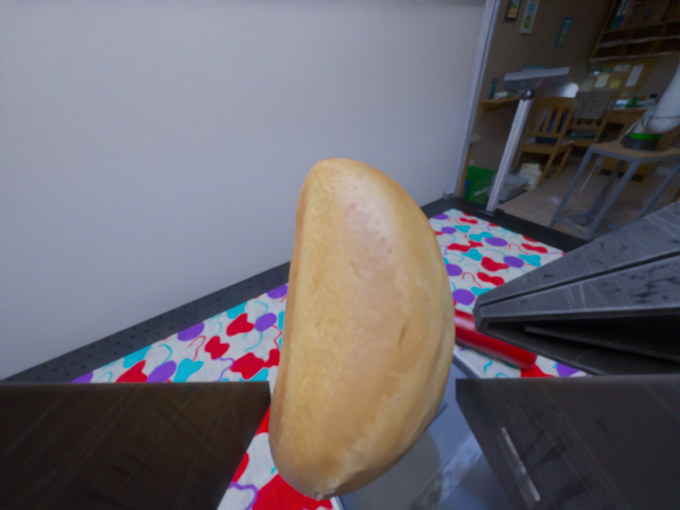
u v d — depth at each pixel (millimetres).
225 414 69
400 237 84
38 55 276
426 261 84
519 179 2694
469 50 607
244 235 527
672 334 73
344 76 474
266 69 401
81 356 440
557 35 2247
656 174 2751
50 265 375
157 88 343
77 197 354
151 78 335
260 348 418
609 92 2354
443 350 81
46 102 296
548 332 81
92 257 399
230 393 72
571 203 2371
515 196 2607
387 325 75
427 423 77
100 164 350
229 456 69
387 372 70
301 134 485
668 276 61
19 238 341
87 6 278
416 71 555
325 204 97
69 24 277
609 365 78
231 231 507
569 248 564
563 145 2554
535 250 568
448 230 679
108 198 373
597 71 2705
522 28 1937
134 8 297
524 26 1948
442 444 281
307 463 70
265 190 503
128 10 295
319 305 83
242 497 263
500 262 545
